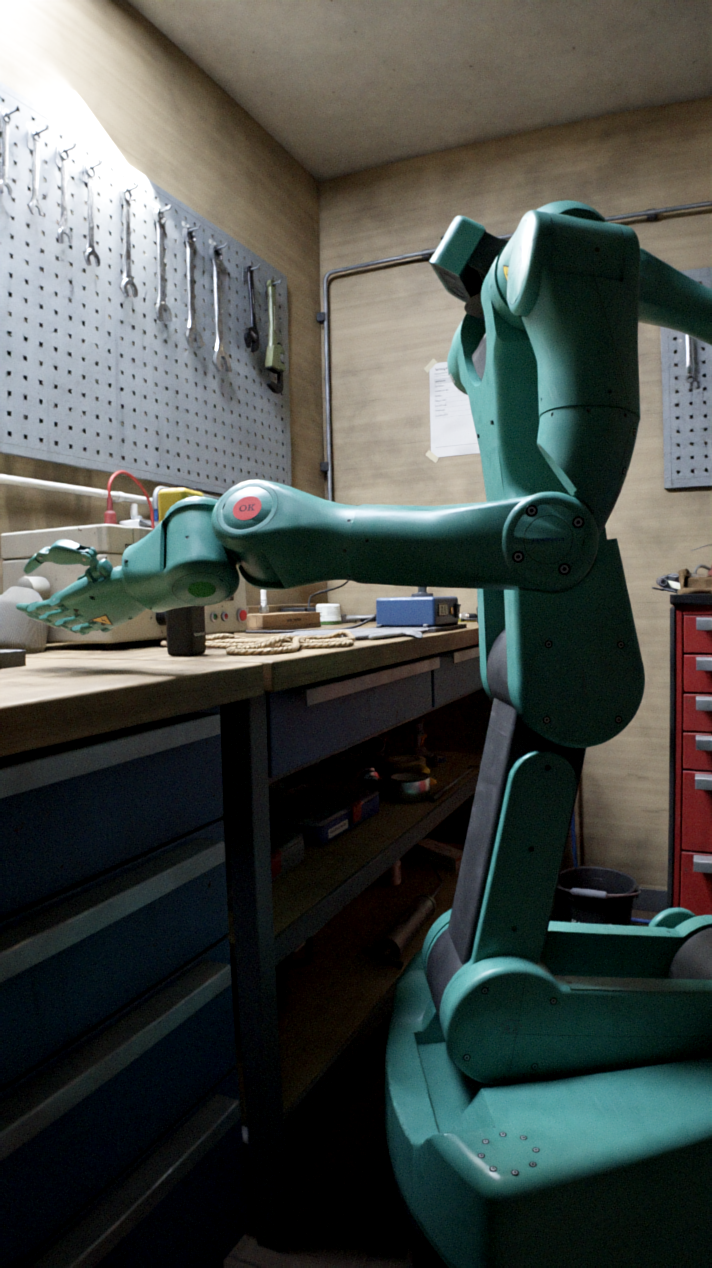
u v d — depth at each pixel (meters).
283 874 1.296
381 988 1.445
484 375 0.882
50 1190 0.625
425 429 2.367
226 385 1.966
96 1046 0.678
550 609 0.832
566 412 0.652
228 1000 0.901
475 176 2.252
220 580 0.748
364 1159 1.197
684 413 2.050
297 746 1.061
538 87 1.962
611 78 1.911
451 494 2.346
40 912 0.638
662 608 2.121
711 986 0.897
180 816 0.821
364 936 1.677
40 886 0.639
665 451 2.076
